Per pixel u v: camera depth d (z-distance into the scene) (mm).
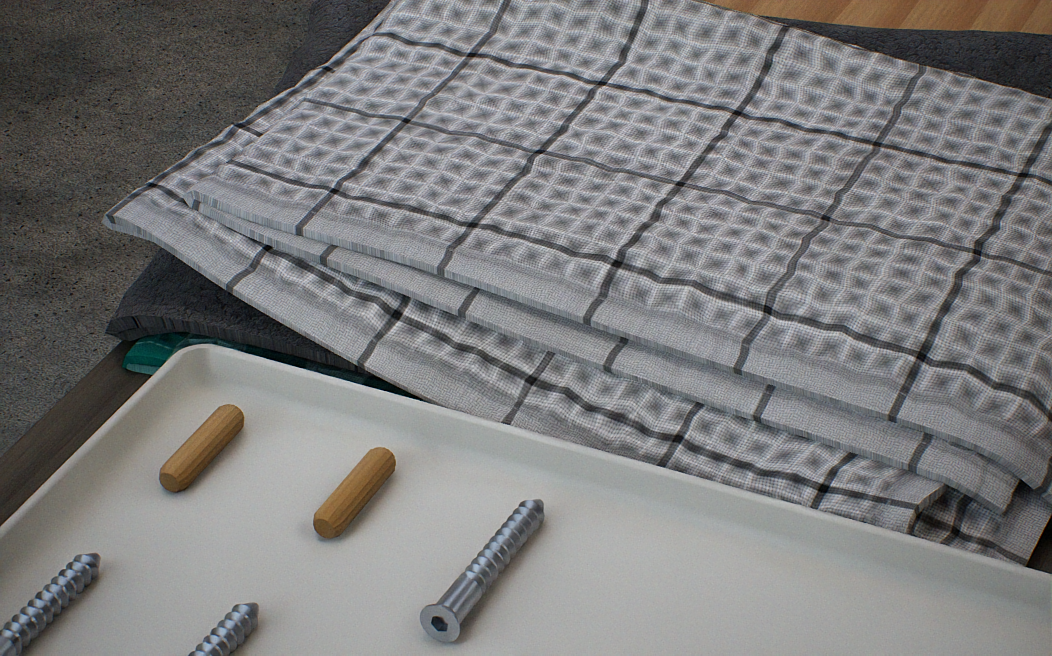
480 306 669
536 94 739
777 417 644
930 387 641
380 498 646
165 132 2363
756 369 649
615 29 758
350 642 604
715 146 715
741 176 703
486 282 669
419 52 759
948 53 752
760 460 640
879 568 619
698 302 662
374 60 755
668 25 755
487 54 757
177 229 689
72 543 634
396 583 621
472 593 607
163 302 695
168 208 695
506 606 614
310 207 693
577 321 664
